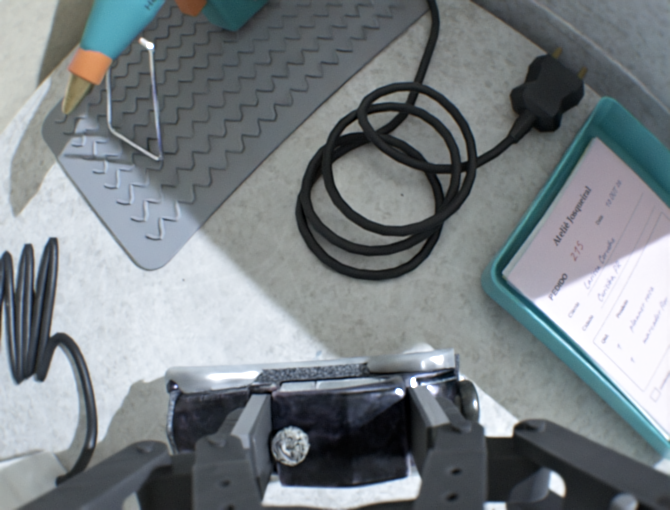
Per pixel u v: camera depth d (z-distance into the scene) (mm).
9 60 222
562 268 189
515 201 205
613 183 196
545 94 196
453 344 194
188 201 213
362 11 232
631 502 54
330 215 210
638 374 175
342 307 201
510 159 210
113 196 219
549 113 194
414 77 223
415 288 201
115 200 219
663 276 184
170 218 212
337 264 200
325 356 197
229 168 217
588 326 183
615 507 54
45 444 196
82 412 199
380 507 72
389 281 202
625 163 203
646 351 177
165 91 230
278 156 219
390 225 193
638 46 181
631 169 202
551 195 203
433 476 71
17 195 229
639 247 188
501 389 188
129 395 199
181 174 218
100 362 204
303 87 223
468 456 76
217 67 231
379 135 207
